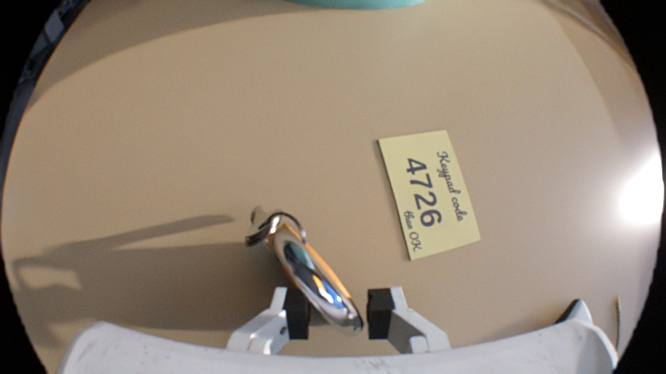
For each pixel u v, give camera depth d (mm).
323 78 216
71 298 157
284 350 163
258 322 101
